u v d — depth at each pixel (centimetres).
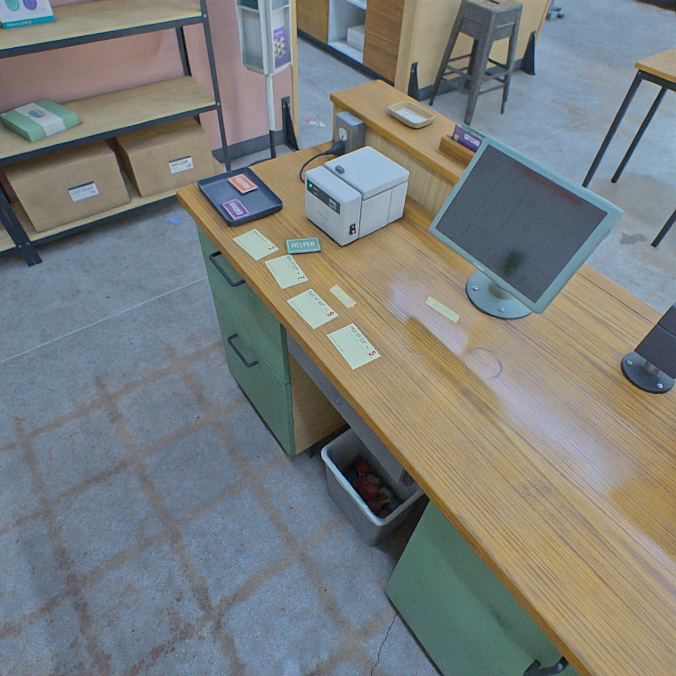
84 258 237.5
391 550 153.8
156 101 231.4
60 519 155.9
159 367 196.6
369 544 153.4
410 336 92.1
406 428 79.1
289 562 150.3
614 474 75.3
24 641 134.1
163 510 159.1
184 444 174.8
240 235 109.9
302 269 103.3
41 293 220.9
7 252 221.7
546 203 77.1
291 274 102.0
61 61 216.3
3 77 207.7
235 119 285.9
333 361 87.5
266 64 232.3
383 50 358.5
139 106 227.4
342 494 148.5
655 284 241.9
